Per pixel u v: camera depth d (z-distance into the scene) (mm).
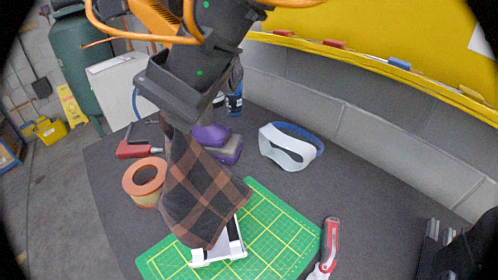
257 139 552
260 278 280
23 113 1808
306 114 604
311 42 363
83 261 986
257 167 471
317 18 407
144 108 1306
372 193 402
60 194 1386
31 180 1479
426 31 259
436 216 337
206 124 435
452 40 231
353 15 345
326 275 270
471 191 313
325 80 496
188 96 162
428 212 348
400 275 261
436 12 228
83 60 1447
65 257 979
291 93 606
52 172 1586
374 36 339
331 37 410
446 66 261
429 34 257
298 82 567
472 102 197
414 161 407
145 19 151
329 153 506
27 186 1413
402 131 402
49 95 2022
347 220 356
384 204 377
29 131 1896
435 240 279
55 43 1236
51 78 1951
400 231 325
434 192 391
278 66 587
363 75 413
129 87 1150
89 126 2236
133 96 713
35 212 1206
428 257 253
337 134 554
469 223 307
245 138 555
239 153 494
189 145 251
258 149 520
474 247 170
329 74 478
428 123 344
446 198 369
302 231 342
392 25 300
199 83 173
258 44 596
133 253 303
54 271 886
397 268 271
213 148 456
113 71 1020
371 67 302
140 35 117
